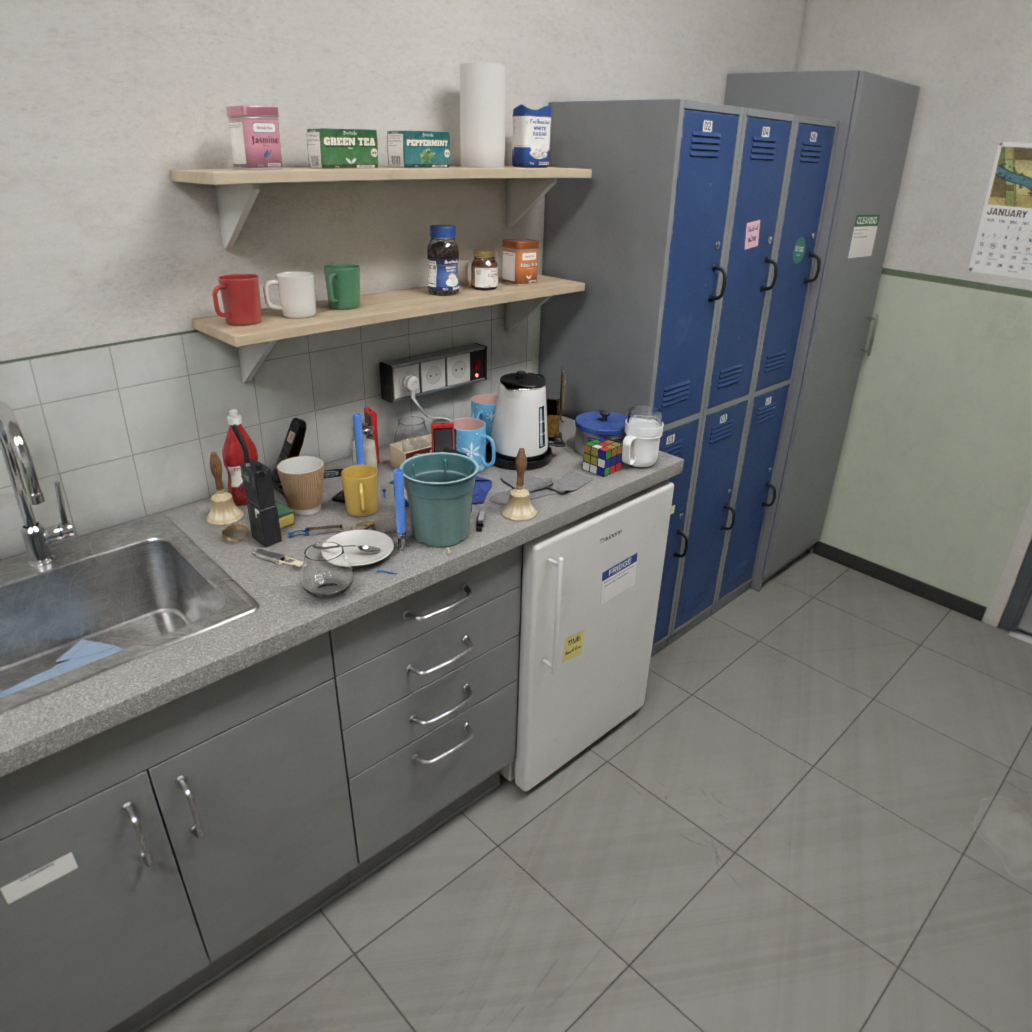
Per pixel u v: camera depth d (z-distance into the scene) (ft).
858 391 9.886
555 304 7.284
